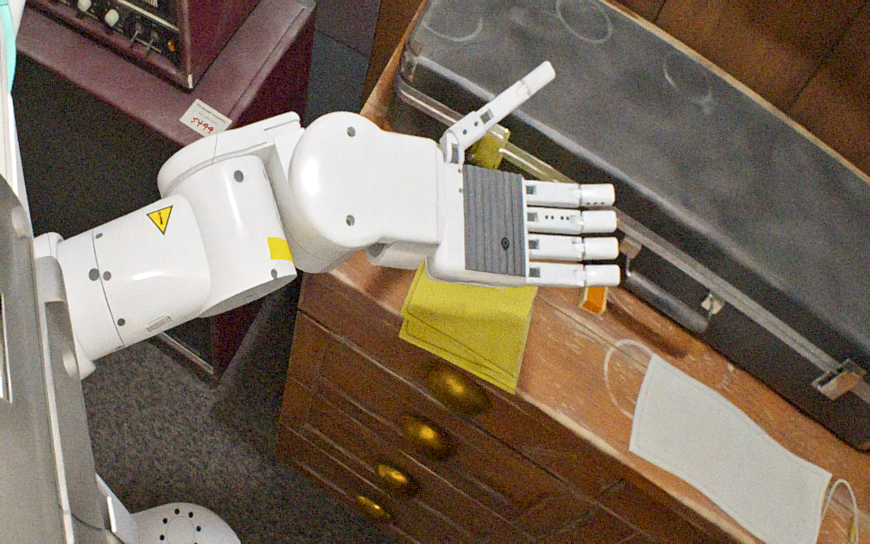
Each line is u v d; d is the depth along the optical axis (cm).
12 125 16.2
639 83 71.2
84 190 129.6
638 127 68.0
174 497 151.3
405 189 44.1
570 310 74.1
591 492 79.1
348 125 44.2
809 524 61.3
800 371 63.7
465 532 113.8
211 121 96.1
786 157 67.3
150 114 96.7
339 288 77.3
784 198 64.4
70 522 11.9
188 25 87.7
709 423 67.5
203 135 94.9
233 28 101.1
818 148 68.3
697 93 71.1
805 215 63.4
